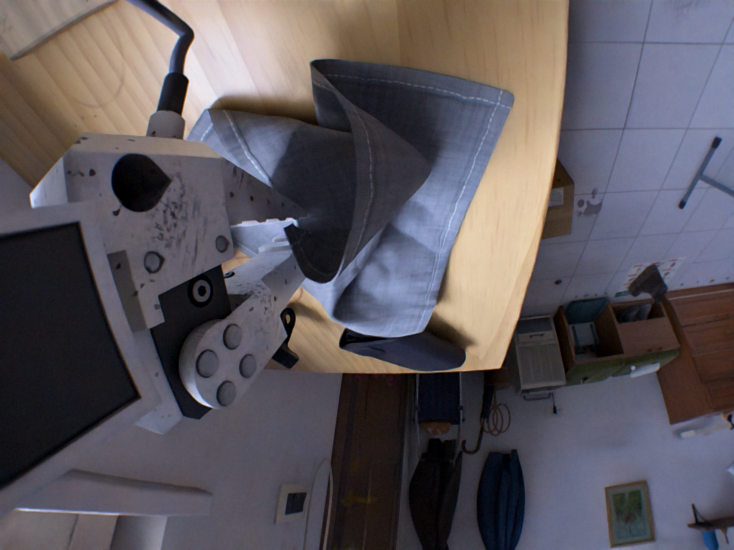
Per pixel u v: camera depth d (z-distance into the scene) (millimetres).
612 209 1005
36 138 118
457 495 1438
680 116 611
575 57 595
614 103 665
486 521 1277
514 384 1727
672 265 1193
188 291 62
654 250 1136
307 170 117
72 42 77
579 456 1371
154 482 235
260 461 420
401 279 180
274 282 99
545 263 1355
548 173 123
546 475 1384
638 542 915
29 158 130
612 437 1347
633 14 446
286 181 120
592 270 1344
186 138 126
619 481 1174
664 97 587
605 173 881
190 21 80
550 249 1269
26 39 63
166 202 52
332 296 156
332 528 583
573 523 1144
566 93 692
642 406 1365
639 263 1234
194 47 89
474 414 1786
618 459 1253
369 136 86
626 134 733
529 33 75
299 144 108
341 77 99
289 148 108
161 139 54
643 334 1330
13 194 142
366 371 392
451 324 257
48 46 76
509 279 195
